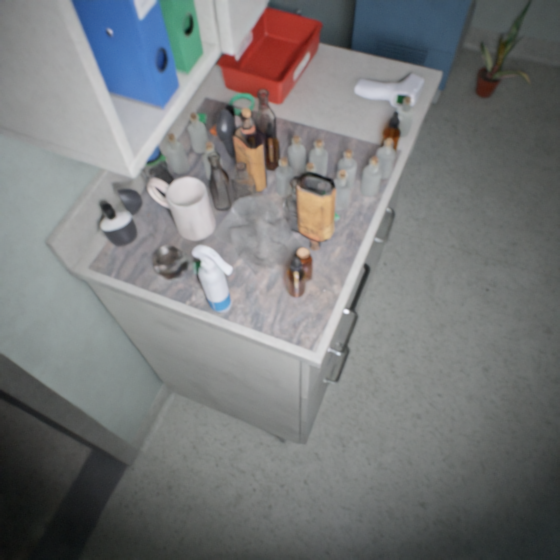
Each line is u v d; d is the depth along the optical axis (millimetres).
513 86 2509
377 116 1198
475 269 2041
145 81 626
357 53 1302
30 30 481
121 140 582
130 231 1018
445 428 1752
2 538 1649
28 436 1801
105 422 1452
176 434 1780
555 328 1909
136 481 1713
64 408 1213
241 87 1231
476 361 1861
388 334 1925
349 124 1190
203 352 1177
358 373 1857
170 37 645
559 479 1663
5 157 814
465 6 2025
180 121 1217
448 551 1579
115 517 1664
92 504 1684
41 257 969
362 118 1197
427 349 1890
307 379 1047
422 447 1726
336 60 1294
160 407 1803
